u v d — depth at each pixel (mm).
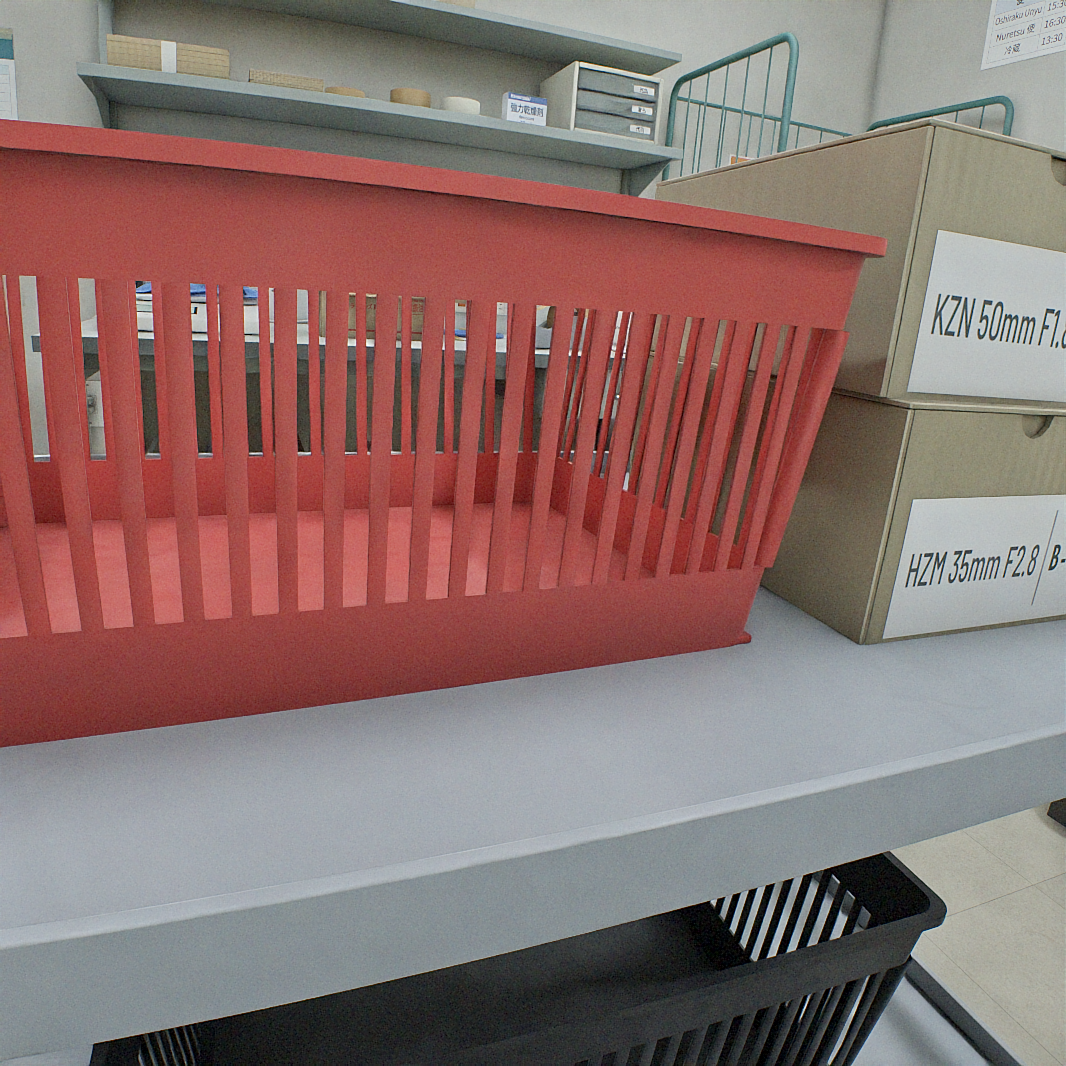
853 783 204
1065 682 313
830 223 339
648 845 182
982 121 2117
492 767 230
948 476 323
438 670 269
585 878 178
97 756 218
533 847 171
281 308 201
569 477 487
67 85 1717
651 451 268
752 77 2322
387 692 264
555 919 179
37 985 136
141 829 190
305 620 241
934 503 325
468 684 277
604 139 1923
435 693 270
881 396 314
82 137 165
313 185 192
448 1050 292
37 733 220
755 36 2284
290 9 1789
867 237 264
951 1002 528
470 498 247
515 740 245
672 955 570
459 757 233
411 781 220
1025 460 338
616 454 263
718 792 225
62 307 180
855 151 321
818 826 204
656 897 189
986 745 226
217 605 317
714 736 255
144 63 1557
